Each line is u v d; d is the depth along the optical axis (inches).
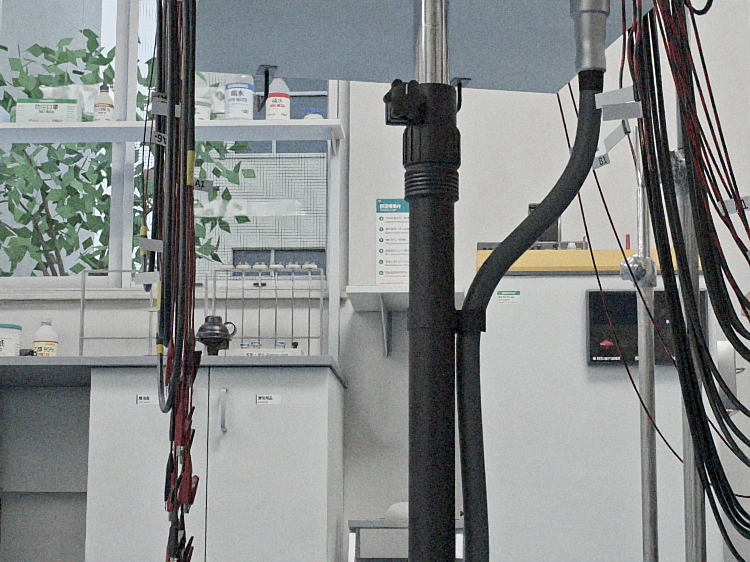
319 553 181.31
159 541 182.55
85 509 205.93
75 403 206.10
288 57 82.87
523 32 78.86
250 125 202.85
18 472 205.11
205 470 183.53
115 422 184.98
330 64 83.98
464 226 208.93
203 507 182.87
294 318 208.29
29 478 204.91
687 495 80.46
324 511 182.02
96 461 184.40
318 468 182.82
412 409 67.50
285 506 182.36
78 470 204.71
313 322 208.07
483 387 175.37
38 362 185.20
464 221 209.03
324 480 182.57
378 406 205.87
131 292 211.88
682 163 81.17
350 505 204.09
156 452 184.17
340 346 207.37
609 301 175.03
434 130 68.75
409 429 67.62
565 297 176.40
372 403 205.98
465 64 83.86
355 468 204.79
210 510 182.77
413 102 68.24
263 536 181.97
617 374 174.75
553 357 175.44
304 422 183.74
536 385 175.06
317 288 210.51
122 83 217.89
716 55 210.60
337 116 216.58
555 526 172.56
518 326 176.19
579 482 173.15
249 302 208.96
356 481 204.53
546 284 176.74
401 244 208.89
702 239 73.70
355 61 83.46
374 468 204.66
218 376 185.14
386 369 206.56
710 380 75.28
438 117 68.98
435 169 68.51
